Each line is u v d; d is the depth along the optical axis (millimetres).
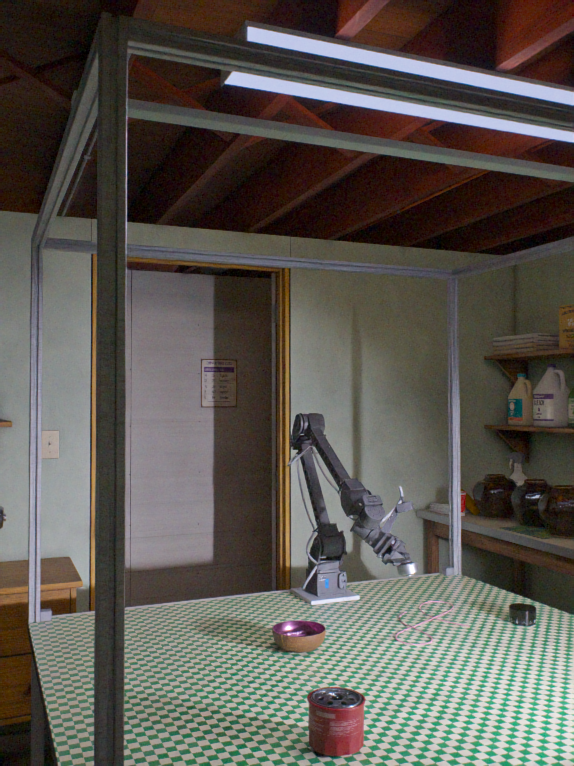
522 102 1085
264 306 4579
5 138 2794
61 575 2664
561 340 3418
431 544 3544
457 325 2555
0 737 2878
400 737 1313
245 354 4522
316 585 2212
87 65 964
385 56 1590
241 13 1892
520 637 1863
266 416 4563
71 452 3023
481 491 3301
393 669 1644
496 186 2953
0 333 2932
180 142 2773
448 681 1573
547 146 2685
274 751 1262
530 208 3364
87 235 3072
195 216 3989
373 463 3556
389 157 2938
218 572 4418
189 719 1389
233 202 3488
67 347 3029
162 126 2674
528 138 2180
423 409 3673
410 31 1987
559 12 1498
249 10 1878
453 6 1842
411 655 1733
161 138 2797
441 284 3734
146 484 4268
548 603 3651
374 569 3542
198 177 2529
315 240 3472
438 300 3725
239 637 1867
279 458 3425
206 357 4427
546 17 1533
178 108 1163
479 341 3813
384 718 1391
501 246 4182
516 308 3893
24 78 1969
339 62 966
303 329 3436
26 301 2973
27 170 3184
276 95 1846
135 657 1723
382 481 3572
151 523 4273
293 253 3427
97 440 851
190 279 4403
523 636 1870
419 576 2518
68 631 1918
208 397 4421
